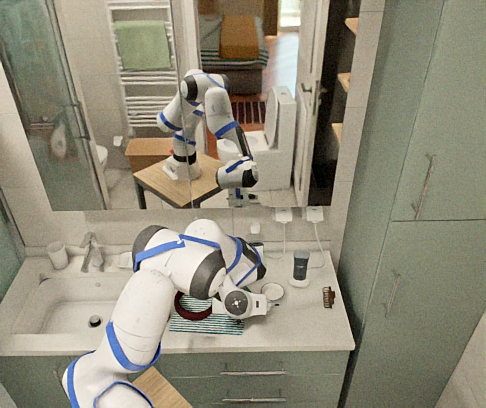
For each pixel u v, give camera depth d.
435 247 1.265
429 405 1.826
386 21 1.215
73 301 1.789
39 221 1.691
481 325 1.478
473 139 1.048
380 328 1.496
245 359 1.479
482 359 1.472
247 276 1.224
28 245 1.767
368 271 1.428
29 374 1.518
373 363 1.625
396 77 1.147
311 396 1.630
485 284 1.367
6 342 1.437
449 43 0.907
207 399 1.633
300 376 1.547
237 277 1.234
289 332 1.458
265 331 1.462
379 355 1.594
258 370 1.520
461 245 1.262
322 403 1.663
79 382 0.853
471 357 1.545
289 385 1.582
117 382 0.865
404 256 1.286
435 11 0.910
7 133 1.456
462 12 0.869
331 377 1.553
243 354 1.461
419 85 1.003
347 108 1.421
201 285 0.837
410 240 1.247
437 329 1.504
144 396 0.872
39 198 1.624
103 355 0.819
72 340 1.443
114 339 0.805
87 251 1.644
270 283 1.614
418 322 1.478
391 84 1.185
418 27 1.000
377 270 1.339
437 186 1.132
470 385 1.552
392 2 1.163
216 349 1.421
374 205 1.349
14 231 1.693
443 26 0.886
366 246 1.443
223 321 1.494
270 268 1.708
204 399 1.633
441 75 0.950
